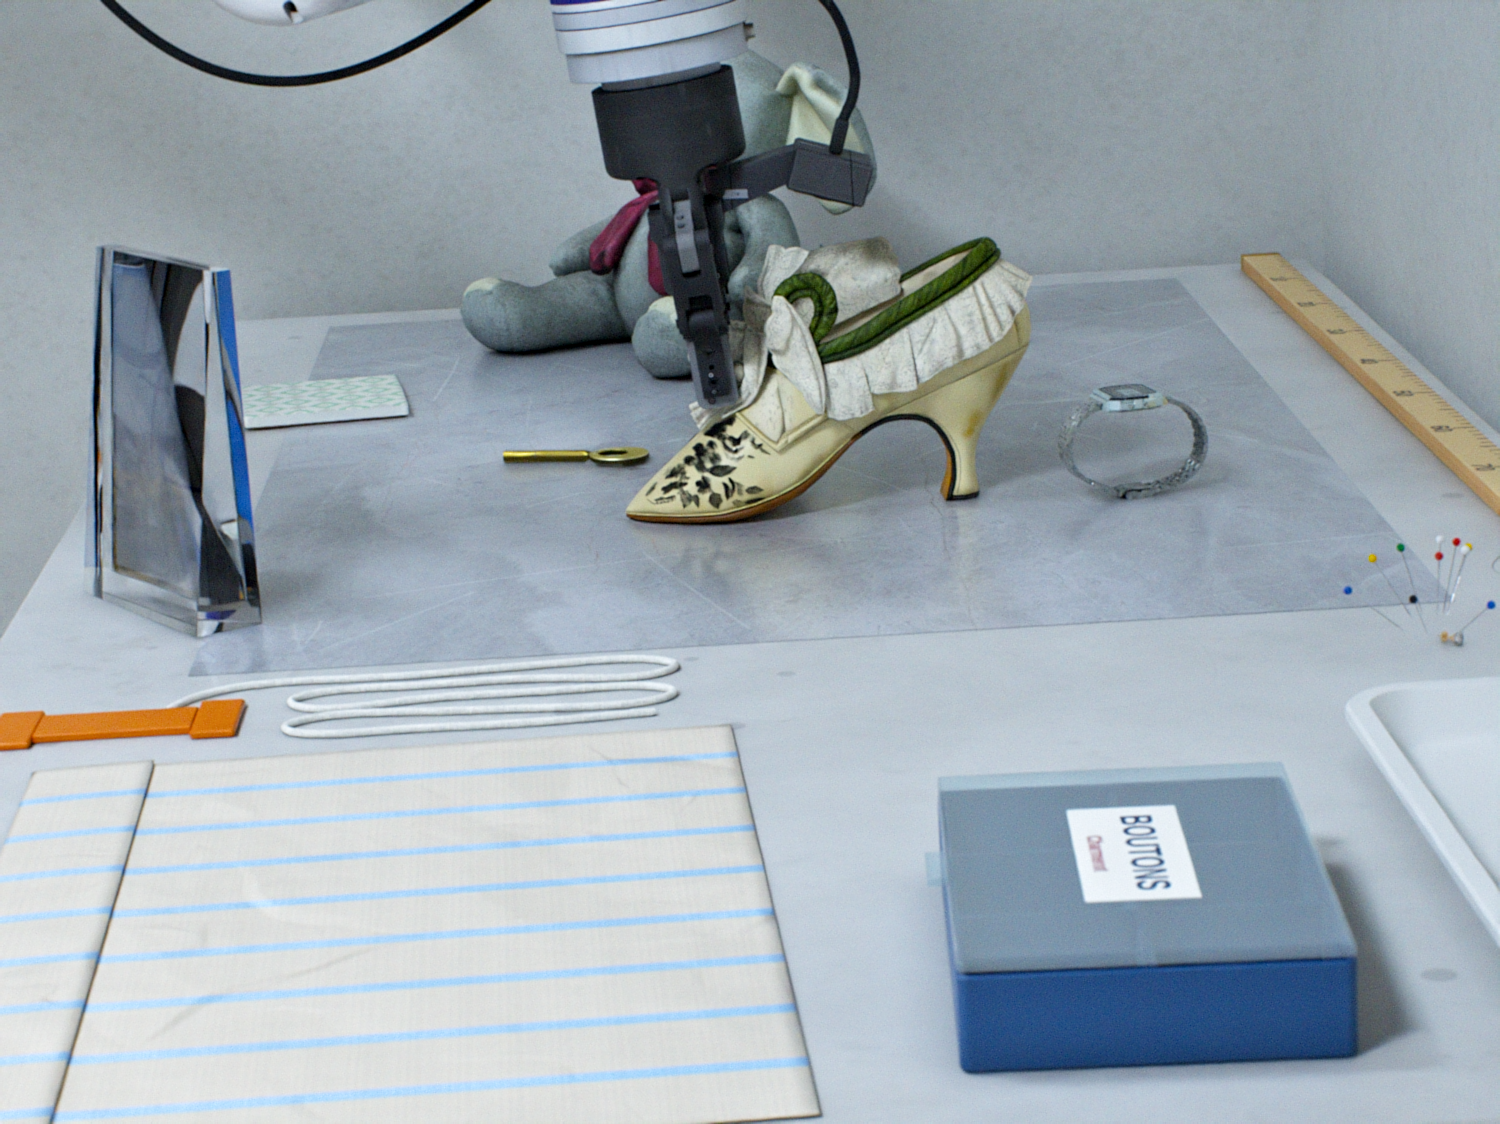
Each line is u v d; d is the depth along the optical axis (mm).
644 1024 1276
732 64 2440
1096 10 2657
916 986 1302
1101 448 2111
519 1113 1205
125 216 2669
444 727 1634
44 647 1810
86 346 2690
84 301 2682
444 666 1739
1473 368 2229
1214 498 1980
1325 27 2644
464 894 1417
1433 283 2329
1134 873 1283
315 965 1350
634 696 1674
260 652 1778
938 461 2101
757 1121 1192
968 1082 1215
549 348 2484
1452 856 1330
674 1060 1242
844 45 1925
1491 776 1488
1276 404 2201
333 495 2097
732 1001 1292
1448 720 1535
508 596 1857
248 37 2641
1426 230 2341
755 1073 1227
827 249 2008
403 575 1909
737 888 1407
